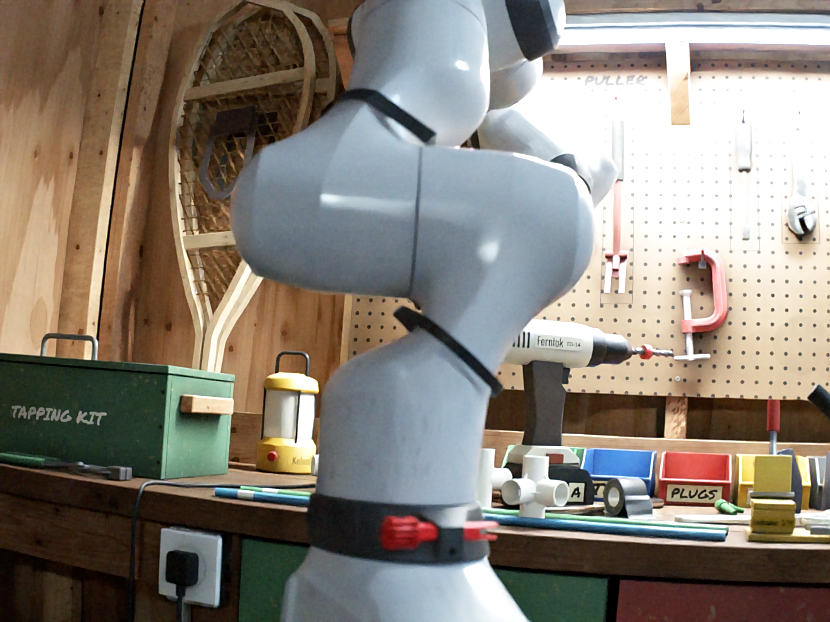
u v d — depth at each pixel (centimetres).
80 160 194.1
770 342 146.0
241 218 59.4
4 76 168.9
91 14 194.6
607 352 123.2
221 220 194.3
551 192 59.1
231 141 187.7
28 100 176.7
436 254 58.2
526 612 91.9
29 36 174.9
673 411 150.7
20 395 129.8
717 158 153.0
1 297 172.2
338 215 57.8
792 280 146.1
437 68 64.9
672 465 146.9
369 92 62.5
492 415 169.7
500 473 116.4
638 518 109.9
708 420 156.7
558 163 116.7
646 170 156.9
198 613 106.2
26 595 177.4
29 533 116.1
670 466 147.0
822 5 132.2
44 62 180.5
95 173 192.1
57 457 126.7
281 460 153.0
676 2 140.4
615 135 155.7
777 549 83.6
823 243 145.0
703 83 155.4
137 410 124.2
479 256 57.7
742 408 154.9
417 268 59.0
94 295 189.4
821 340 143.1
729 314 149.0
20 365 130.5
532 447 117.7
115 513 108.6
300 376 157.0
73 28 188.8
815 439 149.8
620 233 154.3
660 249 154.3
